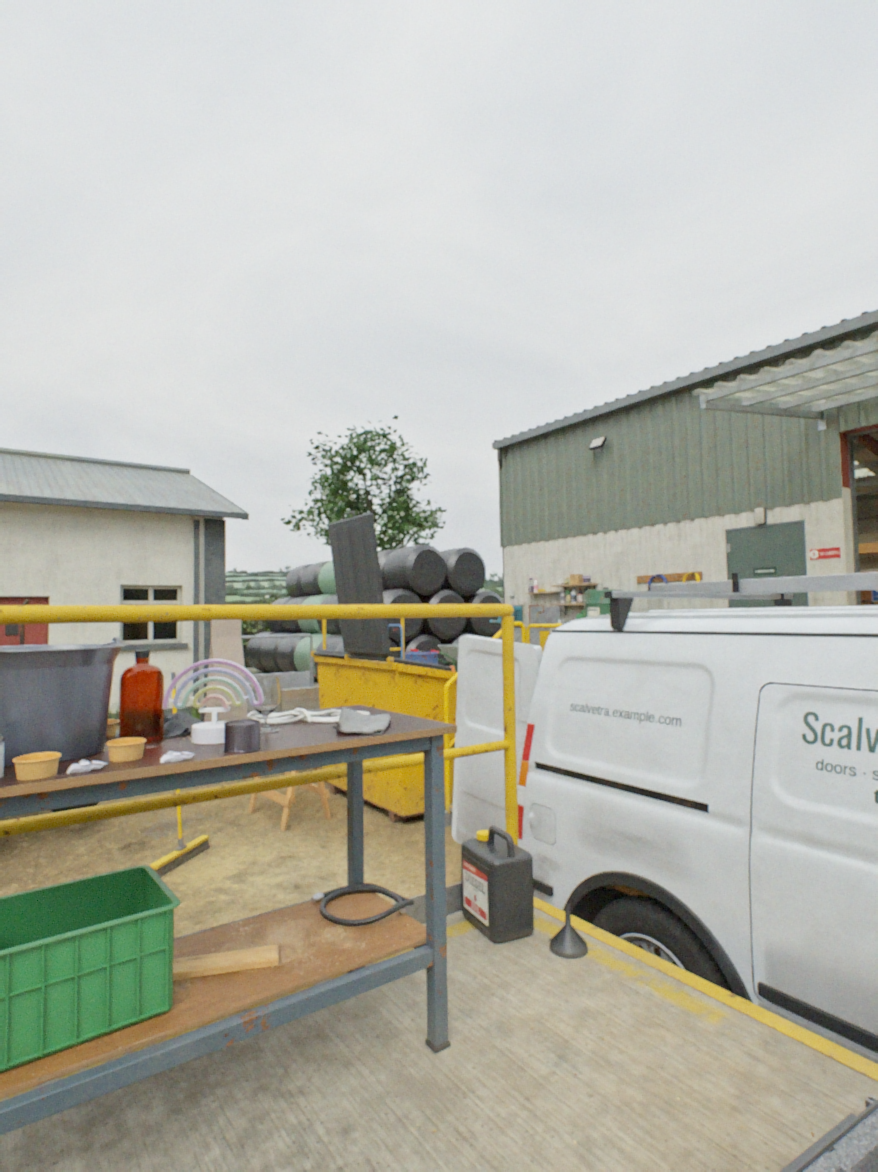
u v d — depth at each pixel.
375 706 5.593
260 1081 1.530
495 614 2.510
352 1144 1.343
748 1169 1.269
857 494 13.565
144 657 1.503
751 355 7.671
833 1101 1.441
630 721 2.490
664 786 2.307
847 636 1.971
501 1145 1.335
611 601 2.679
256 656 19.917
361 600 5.454
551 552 10.524
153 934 1.357
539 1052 1.617
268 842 4.970
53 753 1.233
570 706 2.747
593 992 1.869
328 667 6.318
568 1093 1.477
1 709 1.268
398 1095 1.479
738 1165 1.278
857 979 1.768
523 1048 1.632
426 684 5.453
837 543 7.038
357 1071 1.559
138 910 1.588
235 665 1.528
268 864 4.526
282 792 6.390
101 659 1.371
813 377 7.270
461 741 3.416
